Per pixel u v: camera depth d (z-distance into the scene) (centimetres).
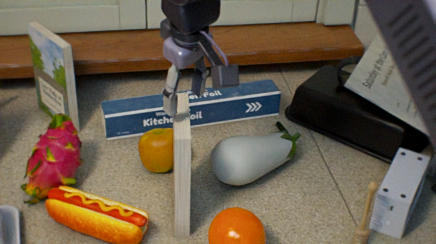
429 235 94.9
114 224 88.5
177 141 83.3
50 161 95.0
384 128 107.4
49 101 113.2
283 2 129.5
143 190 100.5
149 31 127.3
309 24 132.4
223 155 97.3
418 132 109.7
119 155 107.3
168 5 71.3
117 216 89.3
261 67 132.5
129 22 126.0
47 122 114.1
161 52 120.7
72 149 96.8
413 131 107.7
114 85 124.8
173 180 98.6
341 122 111.8
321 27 131.6
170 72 79.0
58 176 95.5
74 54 118.9
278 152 102.5
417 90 39.4
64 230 92.9
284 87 126.5
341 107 111.1
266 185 102.6
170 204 98.2
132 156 107.3
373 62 109.9
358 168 107.0
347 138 111.9
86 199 91.4
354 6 130.8
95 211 90.4
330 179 104.4
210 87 116.5
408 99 102.7
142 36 125.5
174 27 73.8
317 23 133.0
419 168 96.7
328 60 135.9
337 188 102.7
